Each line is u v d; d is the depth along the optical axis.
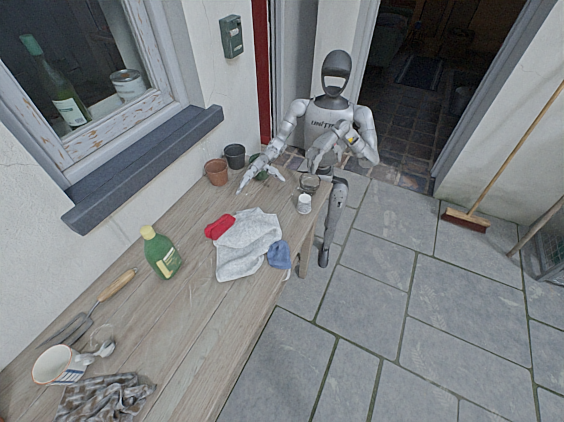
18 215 0.622
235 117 1.297
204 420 0.643
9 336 0.696
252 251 0.918
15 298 0.681
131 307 0.820
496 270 1.863
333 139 0.983
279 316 1.641
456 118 3.191
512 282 1.805
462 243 2.009
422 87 3.706
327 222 1.573
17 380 0.693
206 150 1.179
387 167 2.585
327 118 1.097
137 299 0.836
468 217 2.026
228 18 0.991
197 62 0.963
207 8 0.915
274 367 1.461
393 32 3.487
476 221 2.014
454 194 2.212
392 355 1.506
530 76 1.505
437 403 1.363
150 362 0.723
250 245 0.952
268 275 0.895
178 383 0.692
